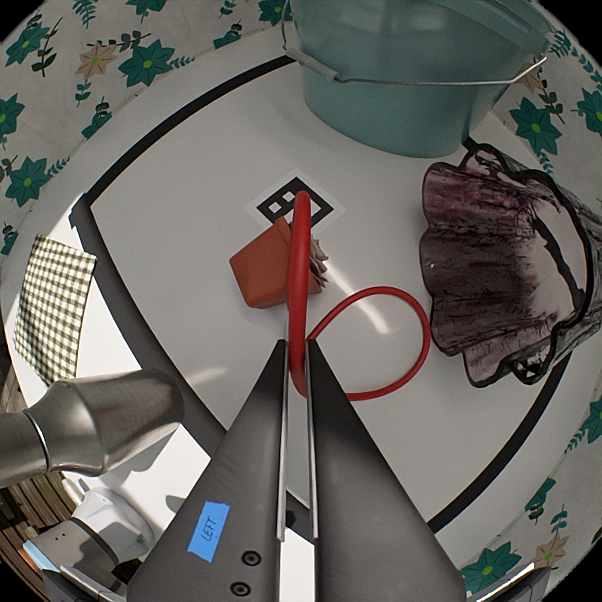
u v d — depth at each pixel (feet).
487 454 0.664
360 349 0.764
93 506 0.576
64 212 0.940
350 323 0.777
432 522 0.634
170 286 0.829
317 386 0.293
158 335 0.807
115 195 0.914
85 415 0.355
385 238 0.808
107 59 0.623
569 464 0.466
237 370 0.776
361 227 0.818
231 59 1.033
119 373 0.597
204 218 0.857
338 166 0.857
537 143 0.735
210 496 0.168
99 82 0.732
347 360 0.762
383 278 0.790
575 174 0.583
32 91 0.362
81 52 0.428
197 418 0.760
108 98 0.890
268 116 0.917
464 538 0.587
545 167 0.797
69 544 0.275
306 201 0.356
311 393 0.290
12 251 0.969
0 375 3.531
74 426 0.323
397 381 0.719
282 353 0.351
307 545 0.660
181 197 0.879
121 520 0.591
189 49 0.957
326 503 0.166
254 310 0.800
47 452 0.236
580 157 0.465
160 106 0.995
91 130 0.988
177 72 1.056
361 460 0.201
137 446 0.486
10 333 0.876
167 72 1.032
